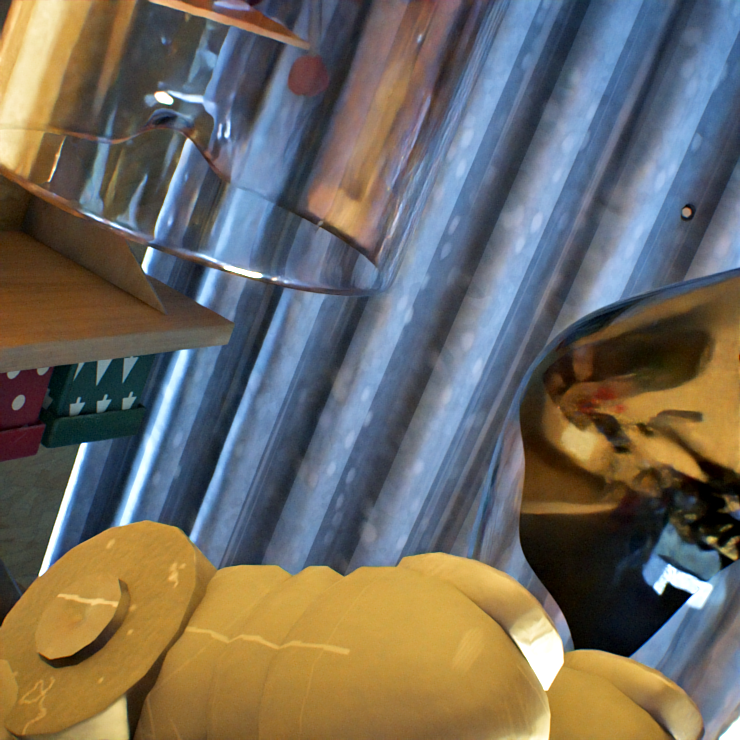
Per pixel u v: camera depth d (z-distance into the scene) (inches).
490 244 36.28
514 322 36.45
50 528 43.21
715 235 33.09
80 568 2.15
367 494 39.38
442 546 38.31
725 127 33.22
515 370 36.74
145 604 1.97
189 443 42.14
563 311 35.48
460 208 36.83
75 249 33.29
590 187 35.17
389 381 38.49
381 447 39.06
